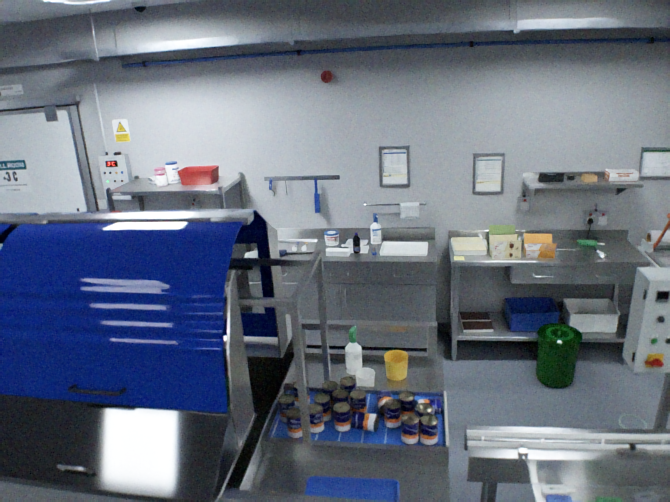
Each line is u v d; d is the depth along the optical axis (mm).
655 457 2035
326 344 2574
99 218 2240
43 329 2033
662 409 2297
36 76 4491
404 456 2184
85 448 1921
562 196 4200
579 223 4256
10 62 4323
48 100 4421
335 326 2944
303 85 4195
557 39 3740
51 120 4479
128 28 4082
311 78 4167
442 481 2098
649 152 3971
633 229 4204
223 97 4323
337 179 4424
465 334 4260
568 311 4165
